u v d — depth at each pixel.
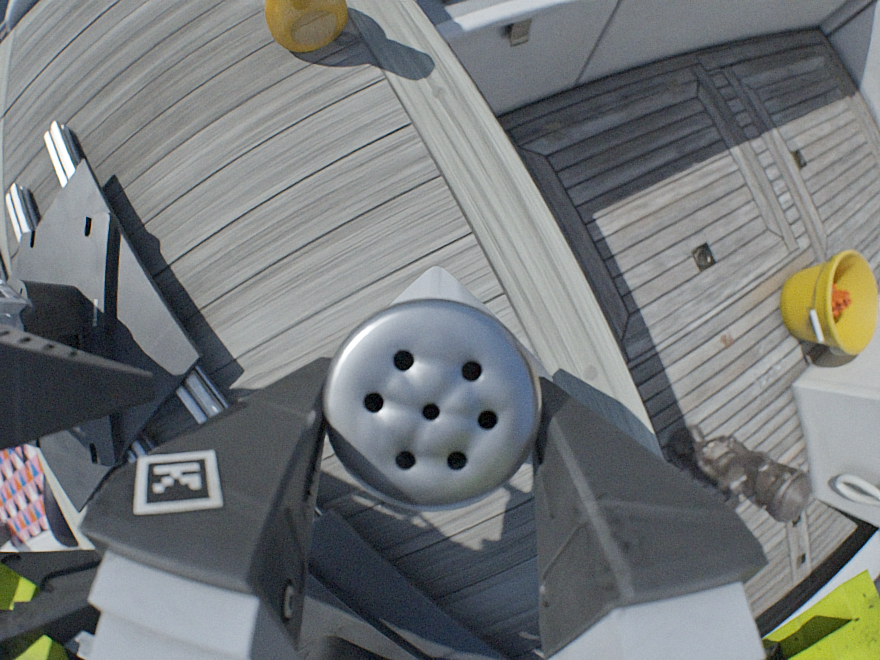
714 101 1.097
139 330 0.245
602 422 0.082
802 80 1.099
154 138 0.273
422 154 0.273
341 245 0.272
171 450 0.056
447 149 0.272
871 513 0.761
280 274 0.272
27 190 0.270
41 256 0.236
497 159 0.272
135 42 0.274
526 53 0.813
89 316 0.236
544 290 0.272
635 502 0.059
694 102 1.097
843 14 0.917
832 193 1.095
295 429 0.068
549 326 0.271
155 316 0.245
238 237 0.272
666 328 1.091
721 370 1.090
